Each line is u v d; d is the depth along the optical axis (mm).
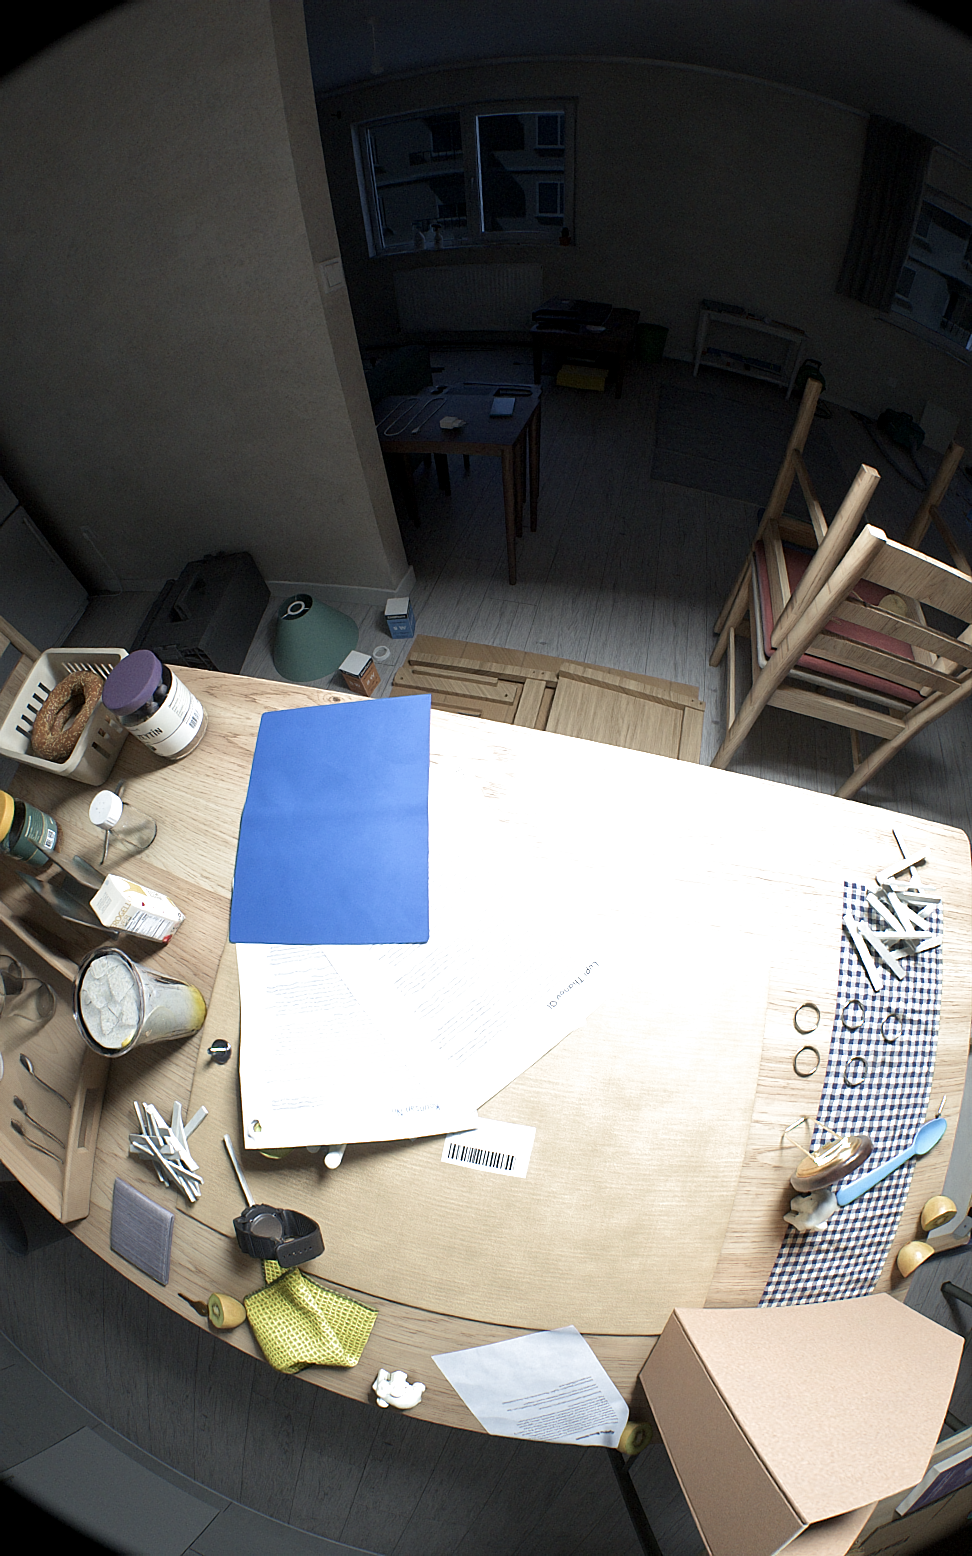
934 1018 376
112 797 418
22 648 811
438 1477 380
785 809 490
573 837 484
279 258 580
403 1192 335
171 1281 258
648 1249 304
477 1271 298
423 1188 337
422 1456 435
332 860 470
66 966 385
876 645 909
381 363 1426
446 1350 254
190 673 593
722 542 1782
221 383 887
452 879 463
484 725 541
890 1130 328
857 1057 368
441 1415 206
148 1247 270
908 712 904
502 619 1593
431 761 523
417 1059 388
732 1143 346
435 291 2640
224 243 519
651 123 1130
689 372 2755
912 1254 235
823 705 944
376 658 1526
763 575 1011
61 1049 364
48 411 875
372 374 1367
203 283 607
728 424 2320
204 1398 443
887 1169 304
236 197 414
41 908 444
